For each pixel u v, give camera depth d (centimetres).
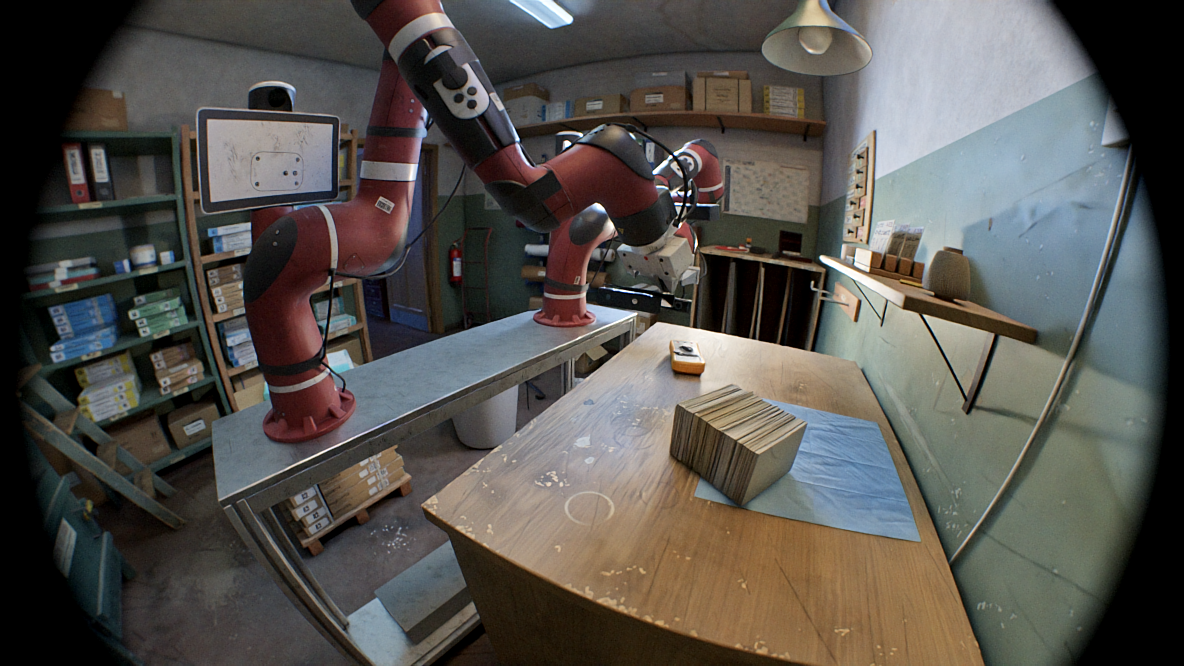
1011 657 14.6
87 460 59.1
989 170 32.0
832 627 26.0
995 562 22.1
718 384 84.7
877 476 48.6
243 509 34.6
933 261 34.5
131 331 110.0
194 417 136.5
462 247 362.2
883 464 51.4
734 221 260.3
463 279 374.7
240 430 47.0
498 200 42.6
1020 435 24.2
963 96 35.2
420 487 163.9
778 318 241.9
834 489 47.3
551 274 110.2
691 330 125.0
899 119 67.0
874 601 27.5
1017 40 19.8
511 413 201.9
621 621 32.2
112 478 67.6
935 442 45.1
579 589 34.3
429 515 43.8
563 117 267.8
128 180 93.5
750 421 50.0
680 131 253.9
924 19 41.3
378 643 73.2
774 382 86.1
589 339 108.0
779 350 109.1
